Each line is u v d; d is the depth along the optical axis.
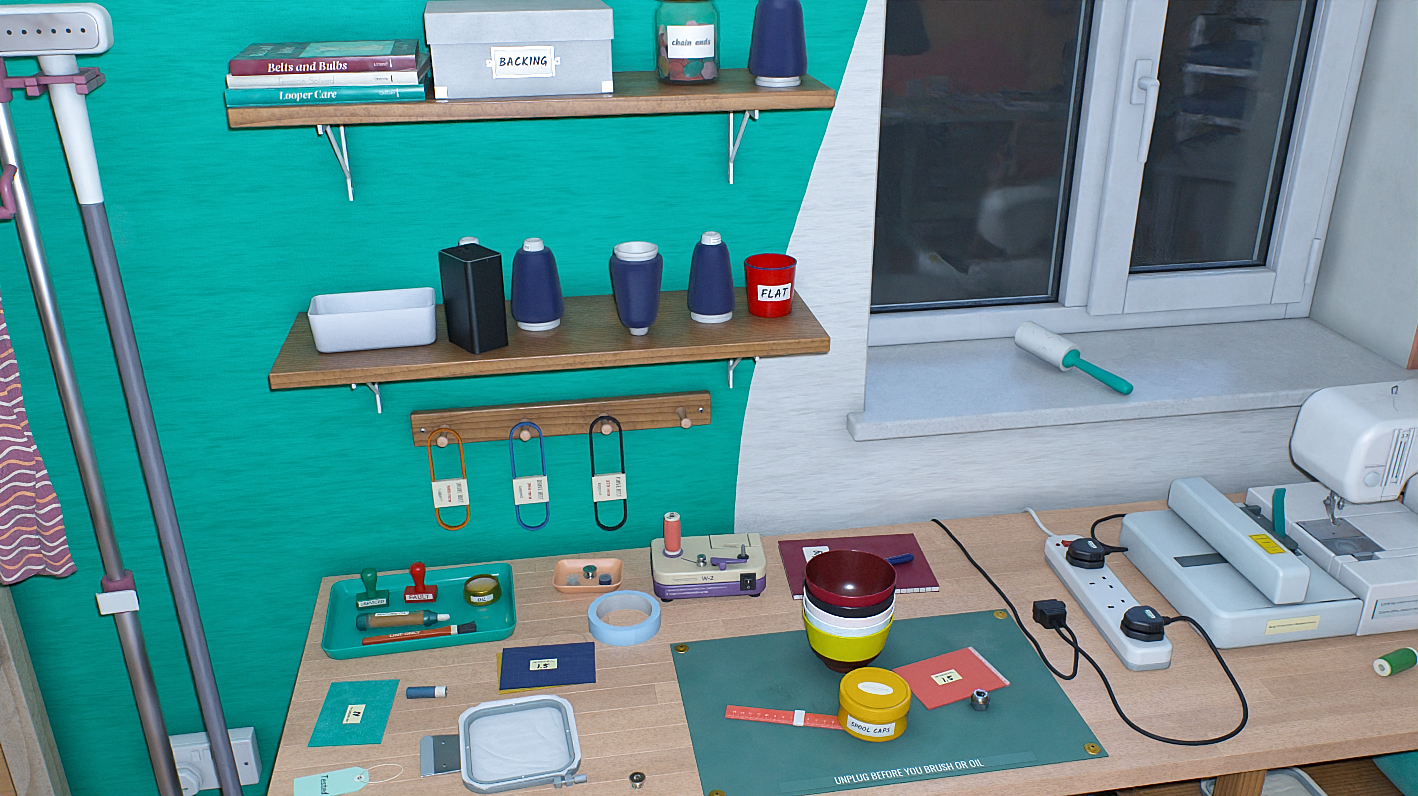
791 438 1.758
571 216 1.563
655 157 1.550
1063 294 2.039
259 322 1.549
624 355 1.421
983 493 1.858
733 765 1.323
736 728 1.381
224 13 1.392
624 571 1.703
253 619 1.725
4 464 1.338
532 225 1.559
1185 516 1.682
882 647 1.465
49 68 1.185
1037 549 1.756
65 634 1.683
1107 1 1.830
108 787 1.800
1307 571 1.481
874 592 1.492
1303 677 1.471
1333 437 1.541
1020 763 1.325
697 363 1.681
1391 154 1.903
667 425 1.693
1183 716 1.403
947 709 1.412
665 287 1.626
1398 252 1.904
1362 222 1.980
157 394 1.564
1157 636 1.480
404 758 1.339
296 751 1.351
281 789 1.294
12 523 1.362
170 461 1.605
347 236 1.523
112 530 1.452
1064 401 1.791
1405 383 1.600
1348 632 1.529
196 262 1.503
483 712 1.401
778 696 1.436
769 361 1.700
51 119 1.406
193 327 1.536
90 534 1.628
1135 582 1.672
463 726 1.376
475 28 1.278
